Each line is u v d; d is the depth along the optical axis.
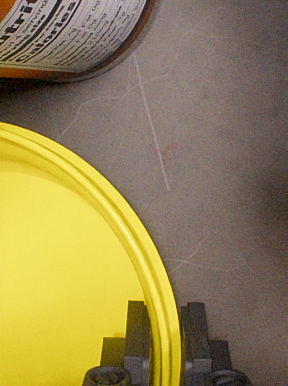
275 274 0.278
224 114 0.277
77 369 0.294
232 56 0.274
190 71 0.279
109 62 0.280
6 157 0.277
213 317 0.286
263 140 0.274
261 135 0.274
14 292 0.298
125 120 0.288
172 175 0.285
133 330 0.242
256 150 0.275
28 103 0.299
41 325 0.296
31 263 0.295
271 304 0.280
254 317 0.282
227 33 0.274
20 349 0.300
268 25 0.270
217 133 0.279
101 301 0.288
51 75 0.265
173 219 0.287
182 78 0.280
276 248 0.277
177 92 0.282
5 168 0.292
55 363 0.296
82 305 0.290
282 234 0.276
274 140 0.273
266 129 0.274
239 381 0.225
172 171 0.285
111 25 0.251
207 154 0.281
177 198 0.286
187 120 0.282
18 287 0.297
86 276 0.289
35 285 0.295
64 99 0.294
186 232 0.286
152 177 0.288
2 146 0.259
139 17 0.268
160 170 0.286
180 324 0.266
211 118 0.279
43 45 0.224
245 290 0.282
